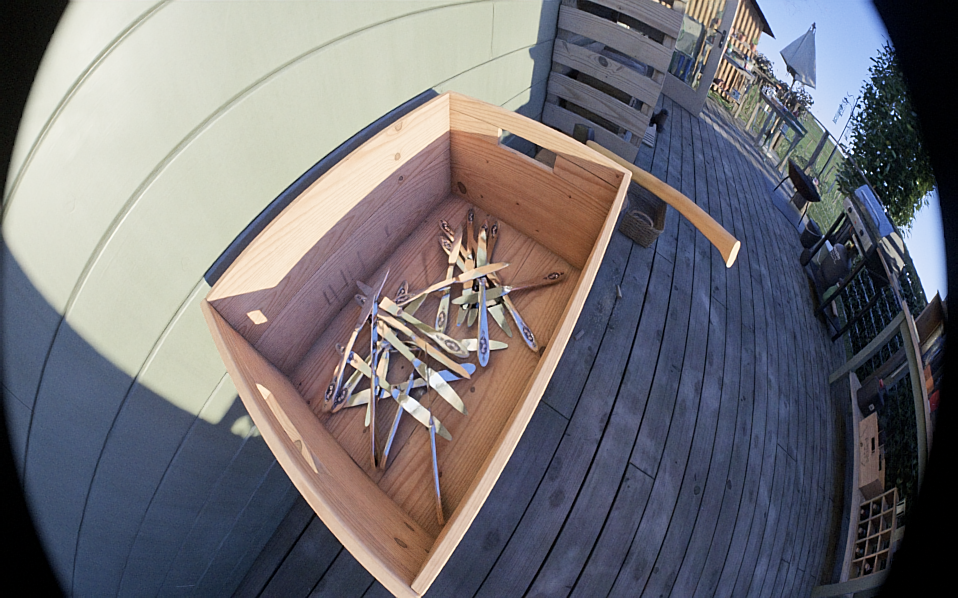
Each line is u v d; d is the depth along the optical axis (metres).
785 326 1.031
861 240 0.557
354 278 0.469
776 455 0.699
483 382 0.425
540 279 0.502
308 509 0.672
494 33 0.540
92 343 0.114
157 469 0.229
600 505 0.713
